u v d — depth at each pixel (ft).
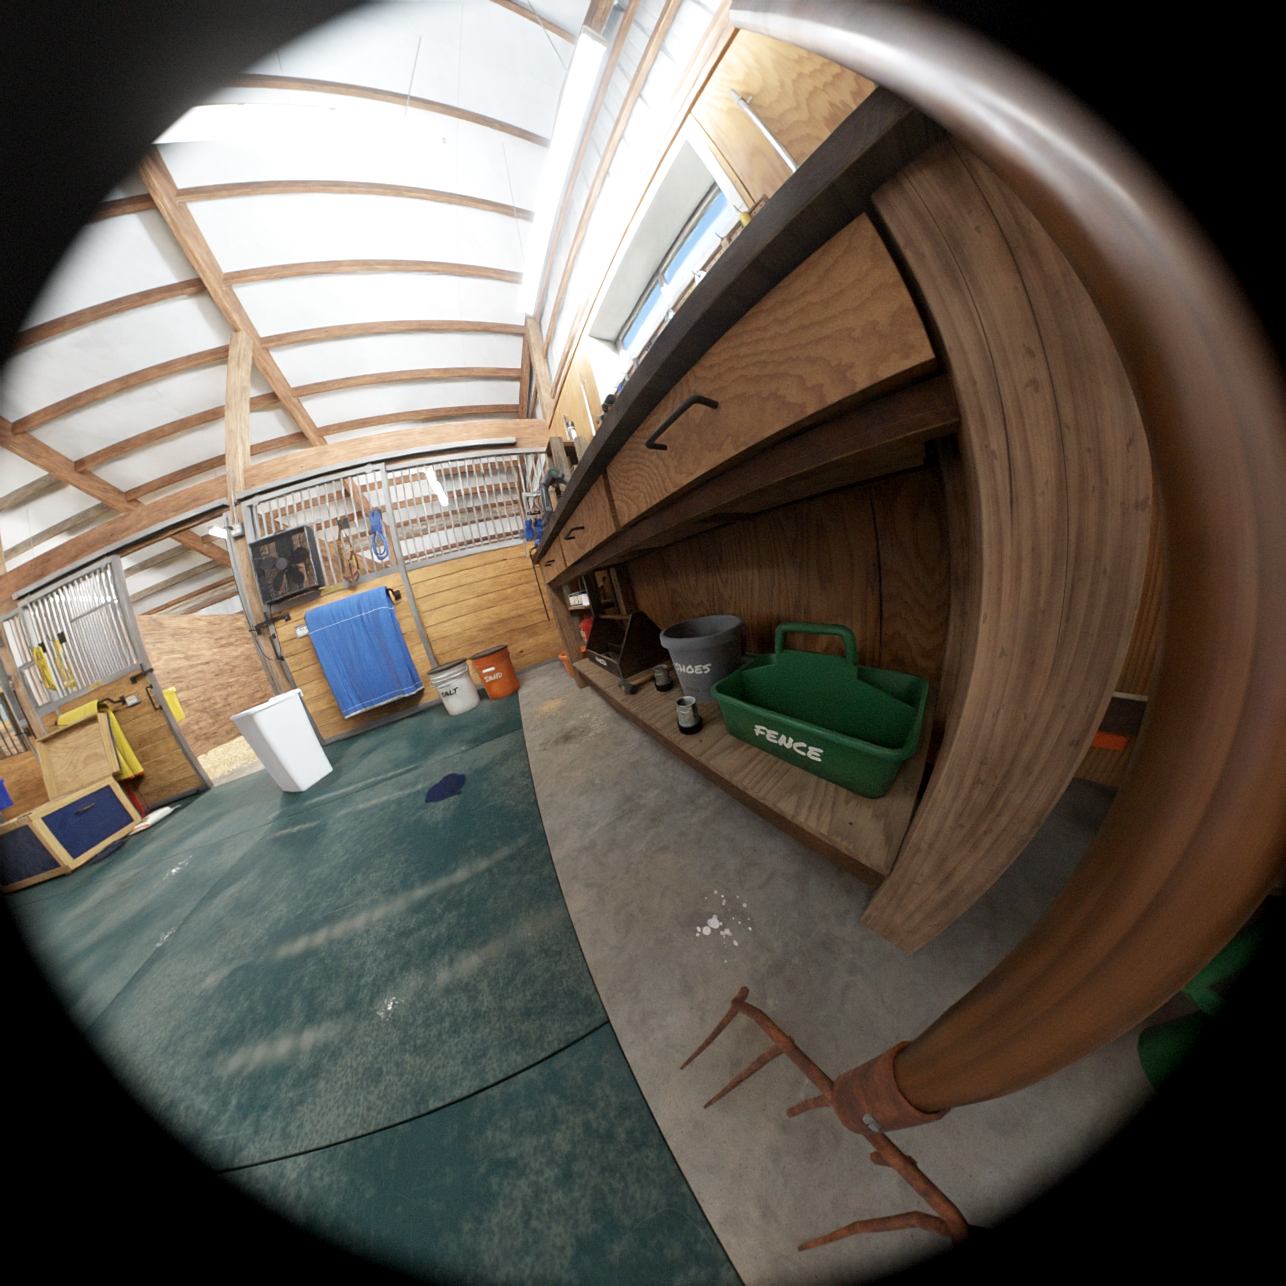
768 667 1.720
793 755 1.303
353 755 3.629
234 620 5.989
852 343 0.330
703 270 1.471
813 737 1.131
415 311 4.125
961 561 0.993
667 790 2.111
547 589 4.673
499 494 15.599
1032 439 0.165
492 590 6.791
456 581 6.226
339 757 3.586
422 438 5.137
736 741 1.729
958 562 1.010
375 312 3.448
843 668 1.232
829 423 0.511
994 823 0.313
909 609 1.556
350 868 1.288
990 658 0.329
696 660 2.218
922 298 0.194
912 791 0.854
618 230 2.108
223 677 4.966
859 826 0.833
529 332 5.931
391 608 5.017
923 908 0.461
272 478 3.026
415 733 4.358
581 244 2.981
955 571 1.039
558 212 2.810
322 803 2.154
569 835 1.783
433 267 3.102
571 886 1.331
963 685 0.439
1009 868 0.509
